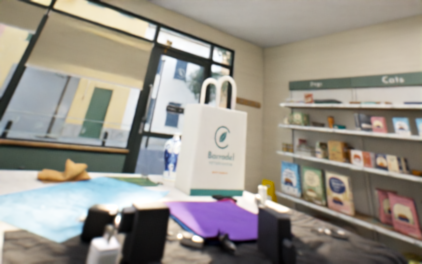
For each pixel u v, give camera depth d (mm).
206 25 4163
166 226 395
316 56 3865
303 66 3986
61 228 430
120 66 3051
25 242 372
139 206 389
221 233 463
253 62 4557
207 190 788
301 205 3199
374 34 3293
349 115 3138
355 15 3197
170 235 456
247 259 420
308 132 3482
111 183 757
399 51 2990
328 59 3686
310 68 3871
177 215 552
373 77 3050
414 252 2271
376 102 2743
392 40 3095
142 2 3574
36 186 637
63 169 2474
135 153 2911
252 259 422
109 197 631
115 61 3037
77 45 2840
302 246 506
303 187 2950
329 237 579
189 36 3910
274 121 4039
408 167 2462
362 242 577
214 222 542
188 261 386
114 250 318
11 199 527
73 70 2733
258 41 4541
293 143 3599
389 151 2686
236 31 4243
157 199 673
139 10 3504
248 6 3366
